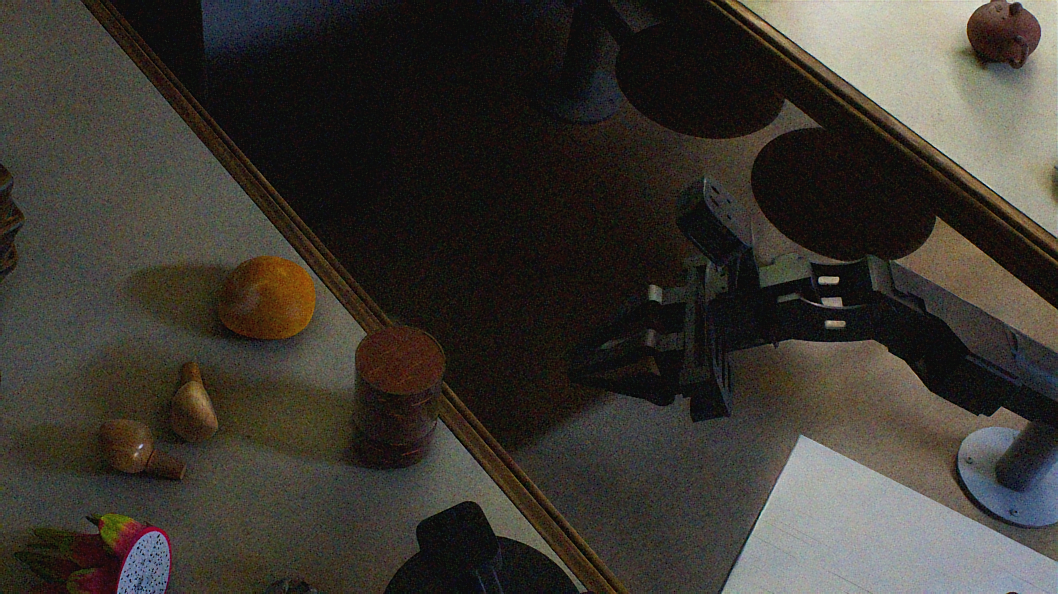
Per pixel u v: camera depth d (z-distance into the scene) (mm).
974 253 2566
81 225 1329
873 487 1354
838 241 1890
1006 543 1325
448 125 2646
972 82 1688
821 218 1916
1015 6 1686
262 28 1937
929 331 795
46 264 1287
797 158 2006
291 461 1161
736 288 808
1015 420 2277
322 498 1139
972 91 1674
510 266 2391
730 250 780
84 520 1096
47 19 1553
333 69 2101
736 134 2060
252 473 1148
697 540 2029
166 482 1131
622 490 2077
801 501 1331
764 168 1983
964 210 1544
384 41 2134
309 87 2093
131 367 1212
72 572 968
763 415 2218
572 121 2688
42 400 1175
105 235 1323
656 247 2471
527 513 1153
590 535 2012
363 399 1104
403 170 2537
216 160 1419
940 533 1324
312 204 2309
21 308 1245
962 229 1558
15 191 1351
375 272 2341
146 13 2018
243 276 1232
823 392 2270
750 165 2671
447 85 2735
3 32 1527
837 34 1727
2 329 1225
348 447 1179
